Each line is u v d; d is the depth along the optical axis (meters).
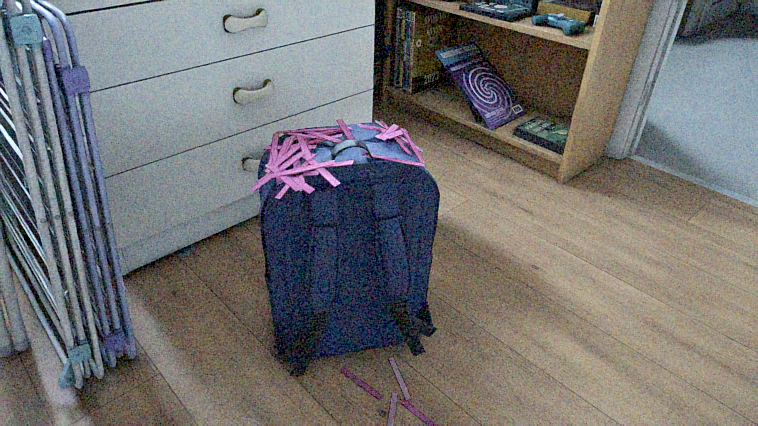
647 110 1.696
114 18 0.966
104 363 1.042
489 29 1.931
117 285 0.936
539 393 1.007
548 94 1.854
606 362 1.071
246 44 1.173
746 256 1.361
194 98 1.143
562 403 0.989
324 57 1.339
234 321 1.140
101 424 0.934
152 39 1.029
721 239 1.418
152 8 1.004
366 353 1.076
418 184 0.874
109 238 0.884
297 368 0.977
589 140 1.631
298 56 1.283
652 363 1.071
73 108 0.756
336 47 1.352
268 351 1.075
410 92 1.978
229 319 1.144
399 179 0.856
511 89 1.958
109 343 0.969
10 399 0.971
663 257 1.350
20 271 1.238
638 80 1.624
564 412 0.974
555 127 1.714
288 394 0.993
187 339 1.096
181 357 1.058
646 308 1.199
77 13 0.926
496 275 1.280
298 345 0.953
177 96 1.115
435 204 0.911
